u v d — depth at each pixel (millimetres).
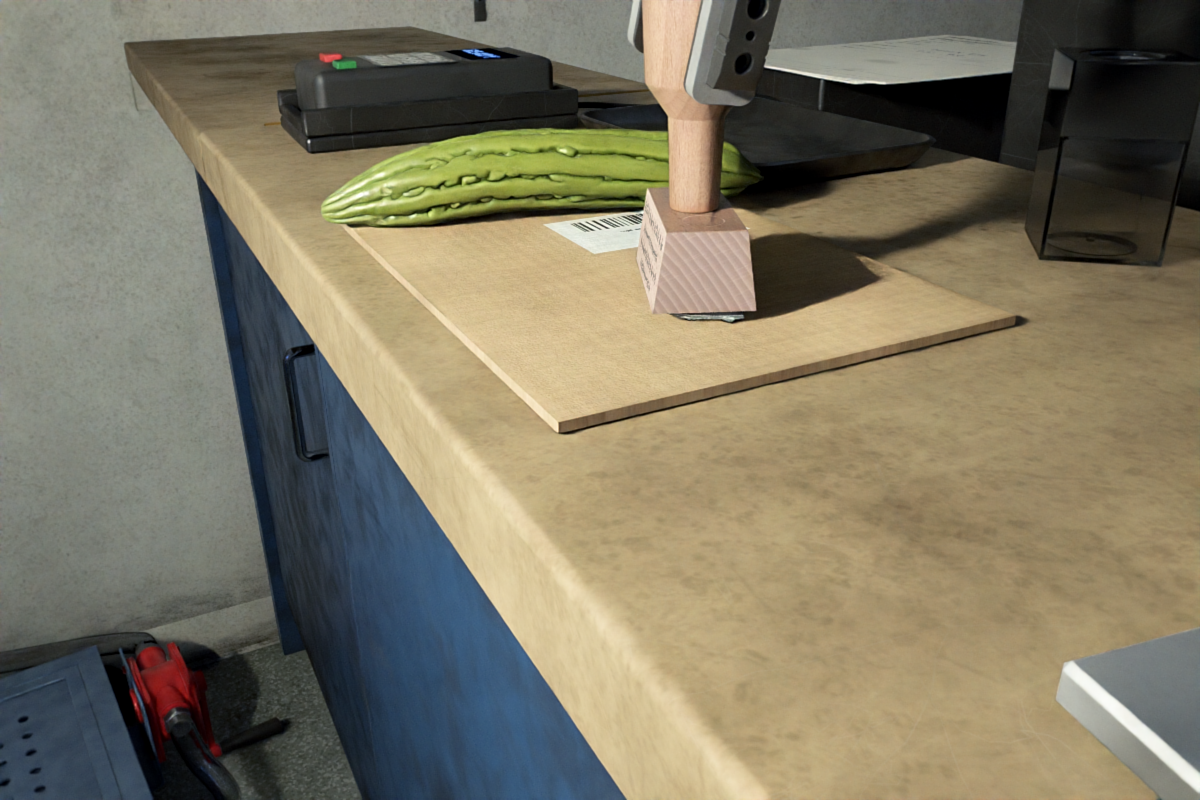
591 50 1602
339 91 611
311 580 1289
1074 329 333
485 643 510
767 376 294
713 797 166
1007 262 400
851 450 259
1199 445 259
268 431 1390
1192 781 146
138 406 1488
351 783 1458
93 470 1493
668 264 319
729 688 179
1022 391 290
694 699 176
